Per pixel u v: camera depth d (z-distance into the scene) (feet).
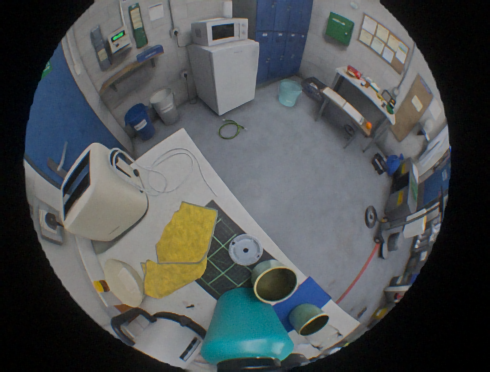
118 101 3.619
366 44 2.458
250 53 3.794
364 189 4.014
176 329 0.379
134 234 0.940
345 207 3.775
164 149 1.354
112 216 0.684
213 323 0.332
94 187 0.508
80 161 0.582
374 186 4.029
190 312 0.624
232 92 4.819
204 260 0.862
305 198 4.021
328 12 2.650
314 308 0.484
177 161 1.289
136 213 0.902
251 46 3.561
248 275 0.828
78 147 1.310
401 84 1.997
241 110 5.715
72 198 0.478
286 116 5.594
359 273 2.429
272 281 0.767
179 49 3.822
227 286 0.780
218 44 3.384
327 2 2.107
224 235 0.985
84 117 1.689
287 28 3.930
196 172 1.238
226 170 4.480
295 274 0.578
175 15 2.494
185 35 3.455
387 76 2.562
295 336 0.402
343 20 2.283
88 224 0.507
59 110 0.695
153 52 2.771
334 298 2.157
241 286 0.781
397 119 3.142
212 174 1.230
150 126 4.787
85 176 0.542
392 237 2.307
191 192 1.153
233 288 0.772
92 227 0.551
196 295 0.730
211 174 1.230
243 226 1.029
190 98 6.063
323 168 4.484
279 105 5.915
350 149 4.883
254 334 0.206
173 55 3.880
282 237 3.510
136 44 2.546
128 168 0.996
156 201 1.104
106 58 2.017
